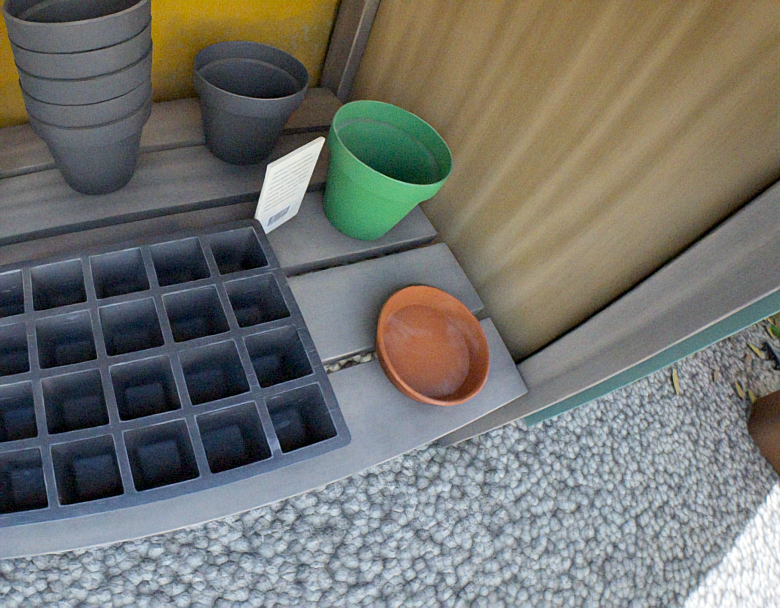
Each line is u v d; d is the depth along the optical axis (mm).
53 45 303
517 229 362
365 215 406
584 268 288
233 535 451
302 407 337
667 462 433
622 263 248
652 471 430
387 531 442
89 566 428
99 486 310
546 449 480
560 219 307
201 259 386
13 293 388
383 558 423
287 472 317
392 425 335
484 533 425
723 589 300
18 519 252
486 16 328
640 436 467
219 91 412
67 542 285
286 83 478
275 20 557
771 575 289
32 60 321
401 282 419
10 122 606
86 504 261
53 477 270
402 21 450
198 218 464
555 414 358
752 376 496
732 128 146
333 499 471
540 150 314
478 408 338
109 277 402
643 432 470
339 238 451
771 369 499
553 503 432
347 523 452
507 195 367
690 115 171
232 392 347
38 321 342
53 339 367
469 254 439
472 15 345
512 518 430
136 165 510
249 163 508
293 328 340
